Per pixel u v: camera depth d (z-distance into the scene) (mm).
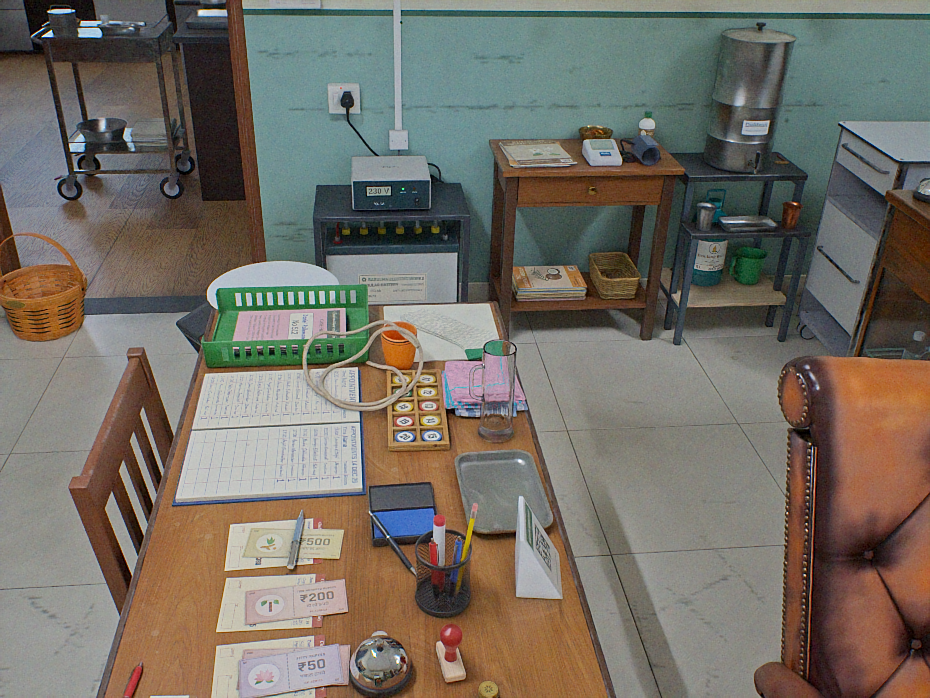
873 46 3429
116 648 1226
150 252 4193
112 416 1504
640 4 3261
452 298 3438
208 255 4180
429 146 3444
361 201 3160
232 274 2409
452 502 1511
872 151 3021
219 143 4639
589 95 3410
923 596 1270
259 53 3208
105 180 5025
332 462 1579
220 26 4532
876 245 2993
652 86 3418
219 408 1713
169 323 3600
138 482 1585
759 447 2961
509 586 1345
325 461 1581
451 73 3314
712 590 2391
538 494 1521
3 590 2331
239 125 3484
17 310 3339
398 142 3389
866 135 3071
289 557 1366
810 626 1306
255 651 1224
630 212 3672
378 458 1612
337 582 1340
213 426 1661
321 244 3196
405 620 1282
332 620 1279
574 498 2710
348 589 1332
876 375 1210
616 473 2821
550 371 3349
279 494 1506
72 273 3589
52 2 7583
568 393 3219
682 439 2990
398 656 1173
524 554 1282
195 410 1725
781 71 3181
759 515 2662
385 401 1739
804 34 3378
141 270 4022
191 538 1419
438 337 1997
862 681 1309
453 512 1488
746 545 2547
